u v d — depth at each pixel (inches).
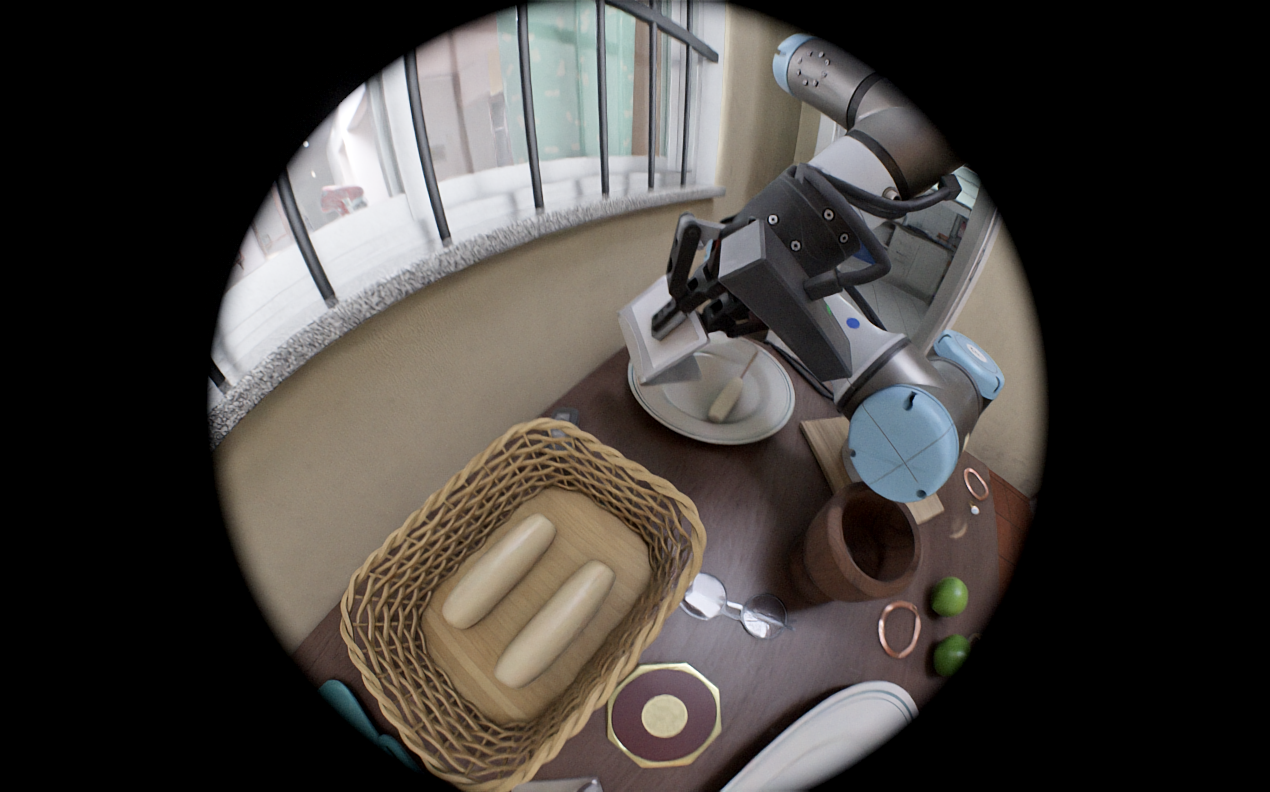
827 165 4.52
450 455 12.56
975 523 9.46
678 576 7.70
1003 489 36.14
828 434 14.14
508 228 8.79
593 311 16.87
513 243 9.30
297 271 5.37
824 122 14.76
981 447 41.03
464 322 10.39
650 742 5.77
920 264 100.12
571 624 7.51
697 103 15.88
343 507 8.26
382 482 9.70
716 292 7.76
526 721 6.15
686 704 6.66
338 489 7.92
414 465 10.93
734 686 7.13
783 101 23.92
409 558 10.00
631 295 19.31
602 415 15.73
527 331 13.46
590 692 5.19
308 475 6.68
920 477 5.48
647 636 6.18
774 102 22.09
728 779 4.66
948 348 6.93
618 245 15.70
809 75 4.00
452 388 11.26
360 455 8.48
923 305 107.15
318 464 6.97
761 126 22.55
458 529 11.19
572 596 7.95
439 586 9.21
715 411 14.34
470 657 7.49
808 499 12.02
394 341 8.23
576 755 5.54
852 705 5.17
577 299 15.27
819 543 7.51
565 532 11.16
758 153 25.23
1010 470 35.69
